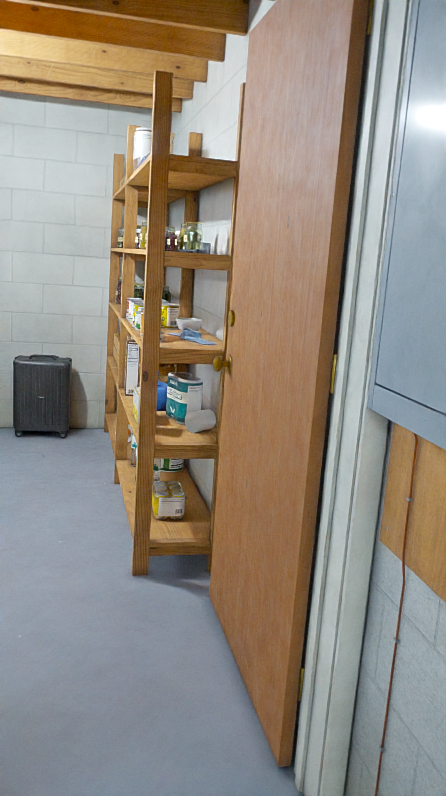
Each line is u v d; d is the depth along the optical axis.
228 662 2.204
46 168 4.504
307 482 1.594
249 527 2.062
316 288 1.553
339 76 1.448
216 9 2.624
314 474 1.593
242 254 2.218
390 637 1.406
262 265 1.988
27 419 4.544
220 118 3.114
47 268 4.639
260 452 1.965
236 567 2.203
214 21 2.631
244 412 2.149
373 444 1.418
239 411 2.210
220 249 3.053
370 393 1.285
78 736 1.822
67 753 1.758
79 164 4.544
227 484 2.349
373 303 1.365
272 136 1.918
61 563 2.807
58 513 3.329
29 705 1.931
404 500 1.336
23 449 4.319
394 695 1.383
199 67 3.418
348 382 1.470
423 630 1.279
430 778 1.243
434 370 1.064
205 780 1.701
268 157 1.952
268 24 1.983
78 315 4.751
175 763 1.751
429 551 1.242
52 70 3.638
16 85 3.978
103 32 2.920
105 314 4.791
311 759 1.633
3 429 4.745
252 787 1.690
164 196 2.459
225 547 2.357
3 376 4.725
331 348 1.536
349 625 1.500
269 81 1.960
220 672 2.148
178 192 3.544
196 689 2.055
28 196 4.515
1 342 4.674
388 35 1.321
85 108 4.479
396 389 1.185
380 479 1.439
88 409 4.907
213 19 2.629
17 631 2.293
